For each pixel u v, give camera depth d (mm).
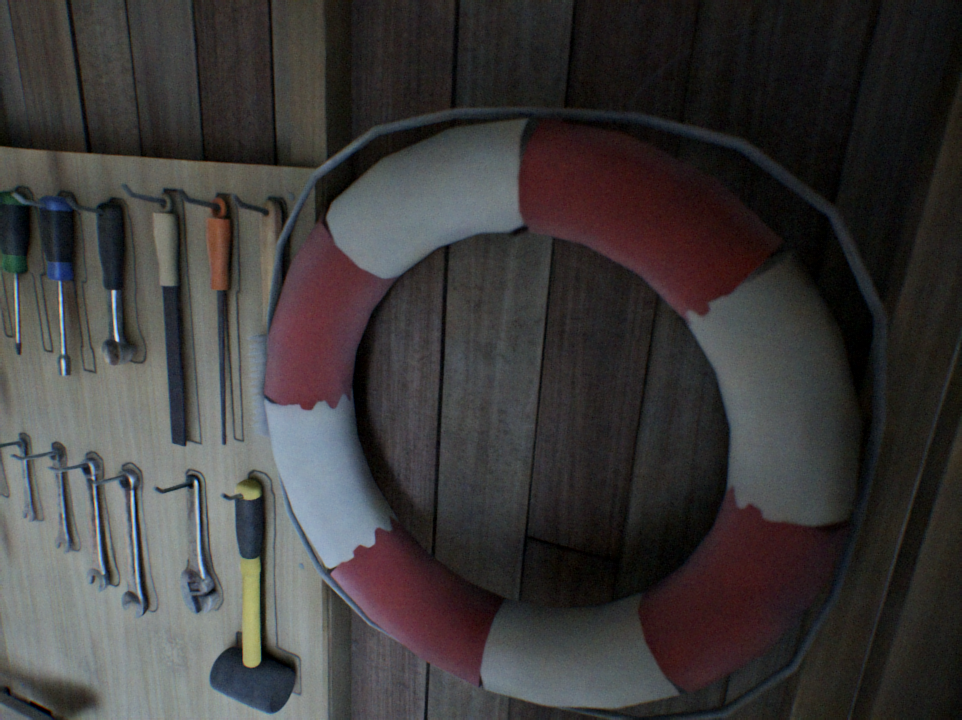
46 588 1029
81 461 885
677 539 639
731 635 490
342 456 645
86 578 977
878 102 486
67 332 847
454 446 721
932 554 464
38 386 903
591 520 673
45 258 827
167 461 832
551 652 577
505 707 788
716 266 428
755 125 521
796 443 437
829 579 542
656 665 525
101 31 775
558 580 709
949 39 461
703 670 512
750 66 512
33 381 904
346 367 631
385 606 632
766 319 425
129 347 778
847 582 537
